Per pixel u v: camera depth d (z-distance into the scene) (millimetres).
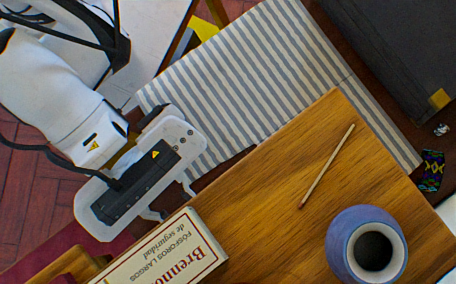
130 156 760
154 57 1130
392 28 767
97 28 751
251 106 920
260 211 501
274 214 501
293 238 497
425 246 497
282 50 934
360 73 932
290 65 931
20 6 957
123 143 681
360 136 512
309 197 503
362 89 925
